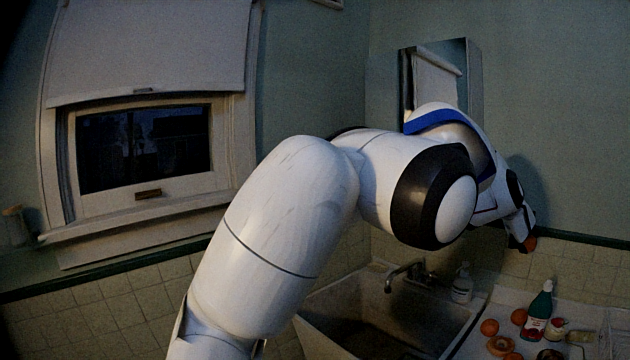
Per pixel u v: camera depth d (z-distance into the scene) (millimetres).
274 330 192
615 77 495
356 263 1188
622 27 423
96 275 331
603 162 581
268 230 176
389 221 235
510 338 631
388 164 233
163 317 501
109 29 253
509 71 722
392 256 1180
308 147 197
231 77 590
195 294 172
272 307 182
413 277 1054
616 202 566
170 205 497
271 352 832
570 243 678
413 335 1017
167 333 504
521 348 606
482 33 744
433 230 213
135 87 368
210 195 606
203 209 612
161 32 384
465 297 866
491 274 880
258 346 256
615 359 413
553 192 706
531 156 736
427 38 881
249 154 672
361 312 1180
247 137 698
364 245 1219
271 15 672
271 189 182
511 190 523
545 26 598
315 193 190
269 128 770
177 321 207
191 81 498
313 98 888
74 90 222
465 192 218
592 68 539
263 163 199
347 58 980
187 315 203
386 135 269
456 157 223
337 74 955
